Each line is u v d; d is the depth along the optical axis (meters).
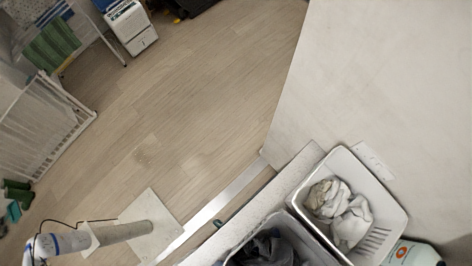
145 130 1.798
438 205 0.371
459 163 0.265
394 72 0.302
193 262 0.664
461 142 0.243
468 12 0.131
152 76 1.950
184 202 1.608
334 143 0.650
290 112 0.761
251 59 1.922
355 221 0.589
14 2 0.807
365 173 0.549
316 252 0.599
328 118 0.586
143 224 1.425
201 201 1.602
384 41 0.279
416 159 0.373
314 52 0.445
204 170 1.668
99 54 2.109
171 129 1.783
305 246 0.650
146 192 1.631
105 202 1.642
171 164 1.699
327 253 0.485
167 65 1.972
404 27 0.231
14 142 1.371
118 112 1.871
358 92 0.416
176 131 1.775
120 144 1.780
